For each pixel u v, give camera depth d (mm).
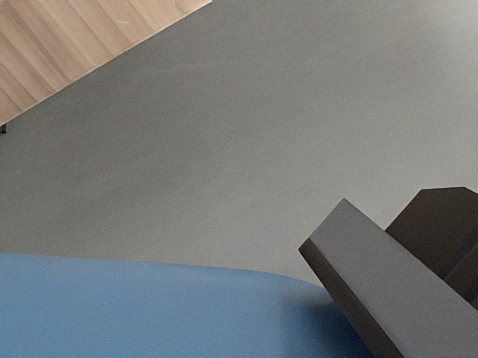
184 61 502
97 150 485
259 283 59
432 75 282
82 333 52
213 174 350
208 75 452
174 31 572
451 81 270
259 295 56
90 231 397
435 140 251
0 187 570
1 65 253
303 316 53
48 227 442
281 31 426
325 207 269
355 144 286
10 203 524
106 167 451
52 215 452
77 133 541
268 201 300
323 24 392
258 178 319
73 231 412
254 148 342
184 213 341
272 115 354
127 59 601
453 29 296
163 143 419
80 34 235
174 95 465
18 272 64
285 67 385
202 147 381
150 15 223
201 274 62
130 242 356
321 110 325
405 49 312
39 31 238
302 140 317
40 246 428
